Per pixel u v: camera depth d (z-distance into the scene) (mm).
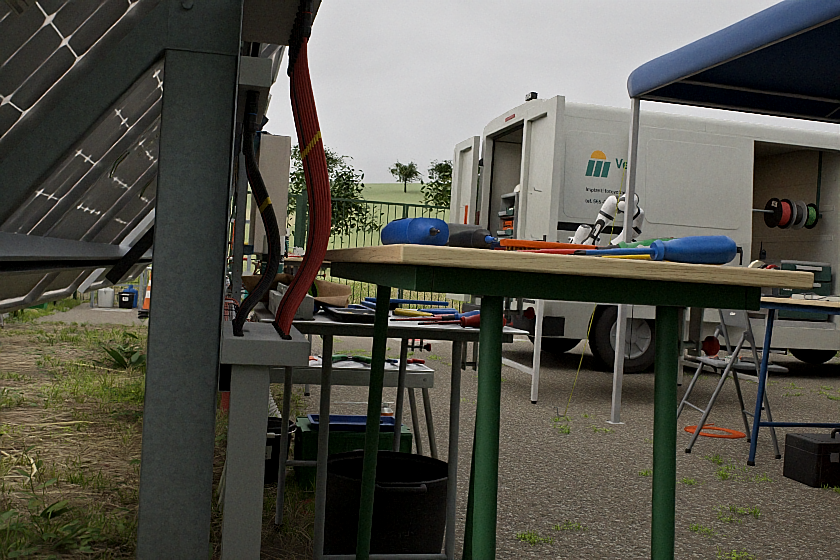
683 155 7826
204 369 1468
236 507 1358
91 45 1816
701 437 4747
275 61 4454
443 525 2252
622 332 5050
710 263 1016
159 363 1452
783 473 3859
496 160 9408
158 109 2830
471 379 6726
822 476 3667
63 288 4546
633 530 2878
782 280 1006
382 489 2077
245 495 1360
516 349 9725
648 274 968
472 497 1822
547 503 3162
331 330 1878
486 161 9354
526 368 5778
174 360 1457
